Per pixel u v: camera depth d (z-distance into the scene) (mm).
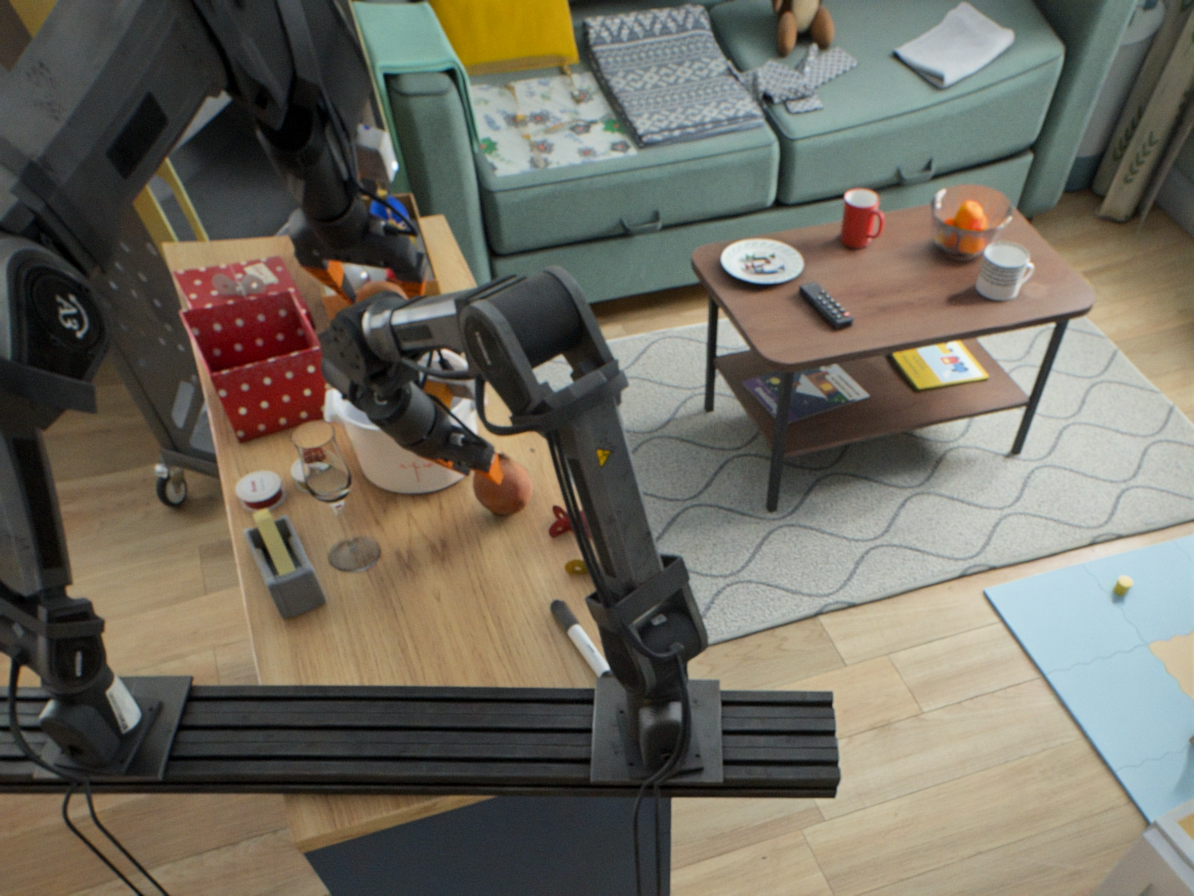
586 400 697
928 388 2447
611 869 1281
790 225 2736
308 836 968
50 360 721
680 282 2768
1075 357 2827
